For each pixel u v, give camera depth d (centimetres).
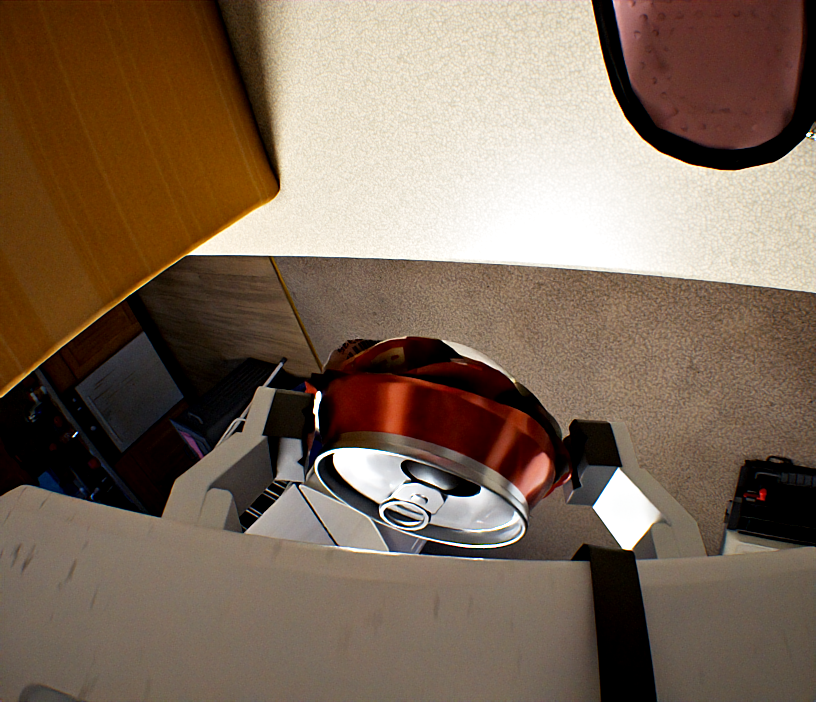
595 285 131.6
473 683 7.3
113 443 321.8
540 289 142.9
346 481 14.1
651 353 133.3
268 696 6.7
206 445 229.3
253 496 12.2
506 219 24.9
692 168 18.1
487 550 259.3
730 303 111.0
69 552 7.8
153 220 26.1
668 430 145.0
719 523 153.8
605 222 21.9
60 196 21.4
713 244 19.4
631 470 12.1
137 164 24.6
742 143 13.8
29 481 292.8
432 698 7.0
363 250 32.1
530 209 23.7
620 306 130.7
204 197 28.5
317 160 29.5
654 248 21.2
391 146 26.0
